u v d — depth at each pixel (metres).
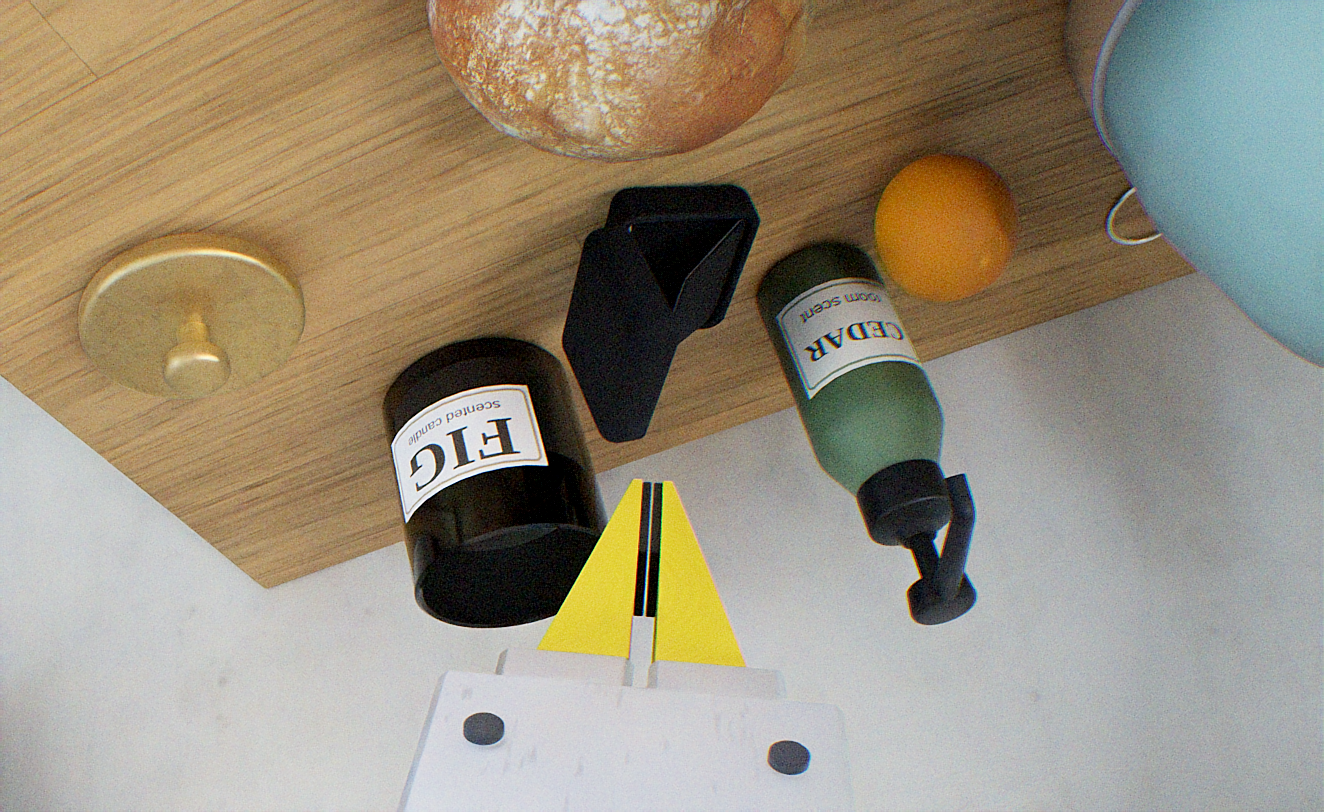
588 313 0.382
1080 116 0.343
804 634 0.465
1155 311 0.422
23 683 0.675
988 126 0.350
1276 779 0.350
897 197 0.353
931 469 0.366
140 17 0.311
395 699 0.553
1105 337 0.431
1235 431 0.391
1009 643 0.419
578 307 0.389
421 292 0.422
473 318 0.436
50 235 0.384
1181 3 0.250
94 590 0.671
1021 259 0.410
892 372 0.373
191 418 0.479
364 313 0.430
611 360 0.372
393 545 0.582
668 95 0.270
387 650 0.564
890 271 0.369
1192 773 0.368
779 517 0.486
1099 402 0.426
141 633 0.643
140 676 0.634
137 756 0.617
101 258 0.395
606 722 0.176
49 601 0.686
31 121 0.340
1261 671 0.363
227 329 0.412
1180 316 0.415
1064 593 0.413
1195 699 0.374
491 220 0.391
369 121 0.350
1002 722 0.412
